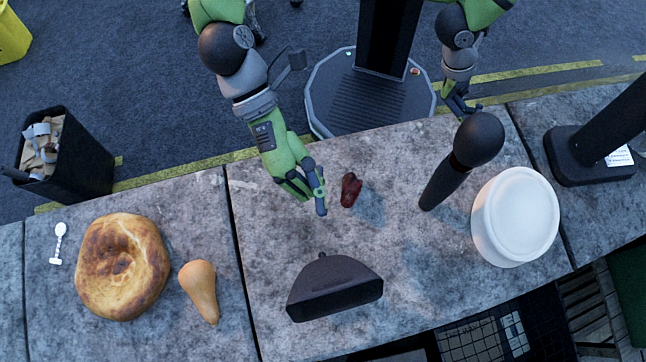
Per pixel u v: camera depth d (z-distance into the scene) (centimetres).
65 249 61.9
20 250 61.9
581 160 65.2
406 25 127.8
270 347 57.0
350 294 48.4
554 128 70.2
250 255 63.0
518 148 71.8
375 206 66.7
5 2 171.9
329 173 69.1
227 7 39.1
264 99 44.3
